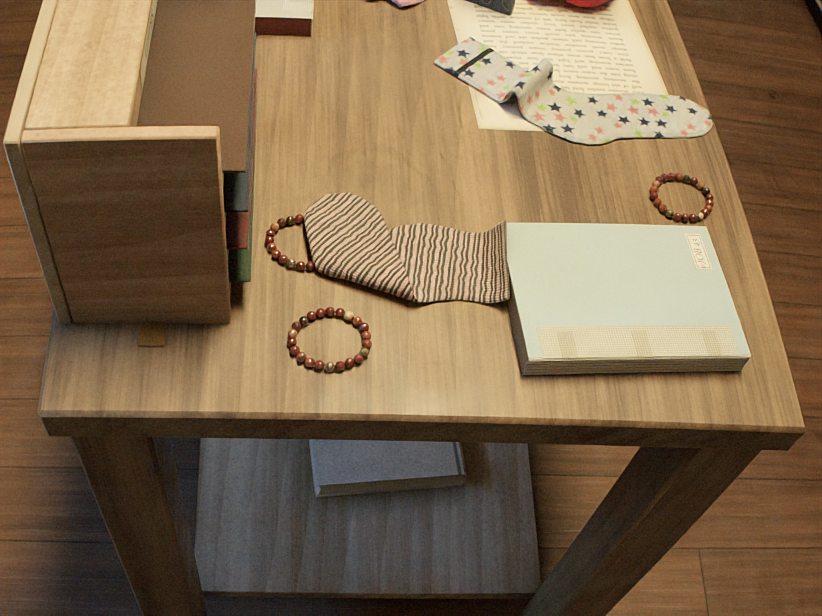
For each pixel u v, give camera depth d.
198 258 0.700
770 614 1.574
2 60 2.148
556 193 0.848
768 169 2.041
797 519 1.654
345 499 1.415
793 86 2.184
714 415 0.749
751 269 0.818
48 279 0.721
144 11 0.645
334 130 0.876
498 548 1.385
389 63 0.921
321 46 0.931
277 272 0.801
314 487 1.420
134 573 1.089
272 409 0.744
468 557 1.378
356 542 1.386
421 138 0.874
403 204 0.837
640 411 0.749
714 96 2.144
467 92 0.904
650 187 0.849
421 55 0.928
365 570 1.368
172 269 0.712
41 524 1.632
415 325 0.780
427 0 0.970
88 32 0.635
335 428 0.758
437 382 0.757
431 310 0.787
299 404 0.746
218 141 0.593
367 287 0.796
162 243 0.684
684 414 0.749
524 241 0.791
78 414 0.743
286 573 1.365
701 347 0.749
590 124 0.885
